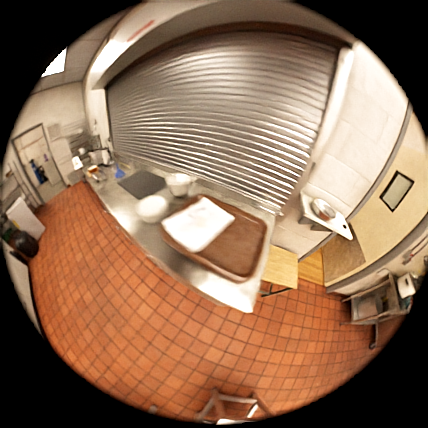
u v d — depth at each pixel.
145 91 0.586
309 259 1.405
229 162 0.679
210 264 0.386
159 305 0.832
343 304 0.759
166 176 0.920
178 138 0.743
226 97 0.457
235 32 0.180
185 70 0.412
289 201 0.617
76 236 1.037
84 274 0.746
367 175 0.308
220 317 0.840
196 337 0.658
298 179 0.522
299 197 0.621
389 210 0.423
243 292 0.372
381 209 0.544
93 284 0.723
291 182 0.566
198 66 0.378
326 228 0.498
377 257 0.444
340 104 0.213
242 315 0.865
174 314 0.799
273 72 0.288
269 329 0.733
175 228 0.500
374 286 0.463
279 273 0.709
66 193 1.612
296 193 0.569
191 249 0.427
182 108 0.588
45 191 1.396
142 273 1.037
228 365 0.449
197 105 0.547
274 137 0.486
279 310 0.889
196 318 0.807
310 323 0.701
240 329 0.750
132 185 0.768
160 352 0.468
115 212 0.556
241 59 0.296
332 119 0.275
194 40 0.254
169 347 0.531
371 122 0.169
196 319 0.799
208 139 0.650
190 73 0.420
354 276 0.665
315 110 0.312
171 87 0.515
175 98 0.556
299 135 0.418
